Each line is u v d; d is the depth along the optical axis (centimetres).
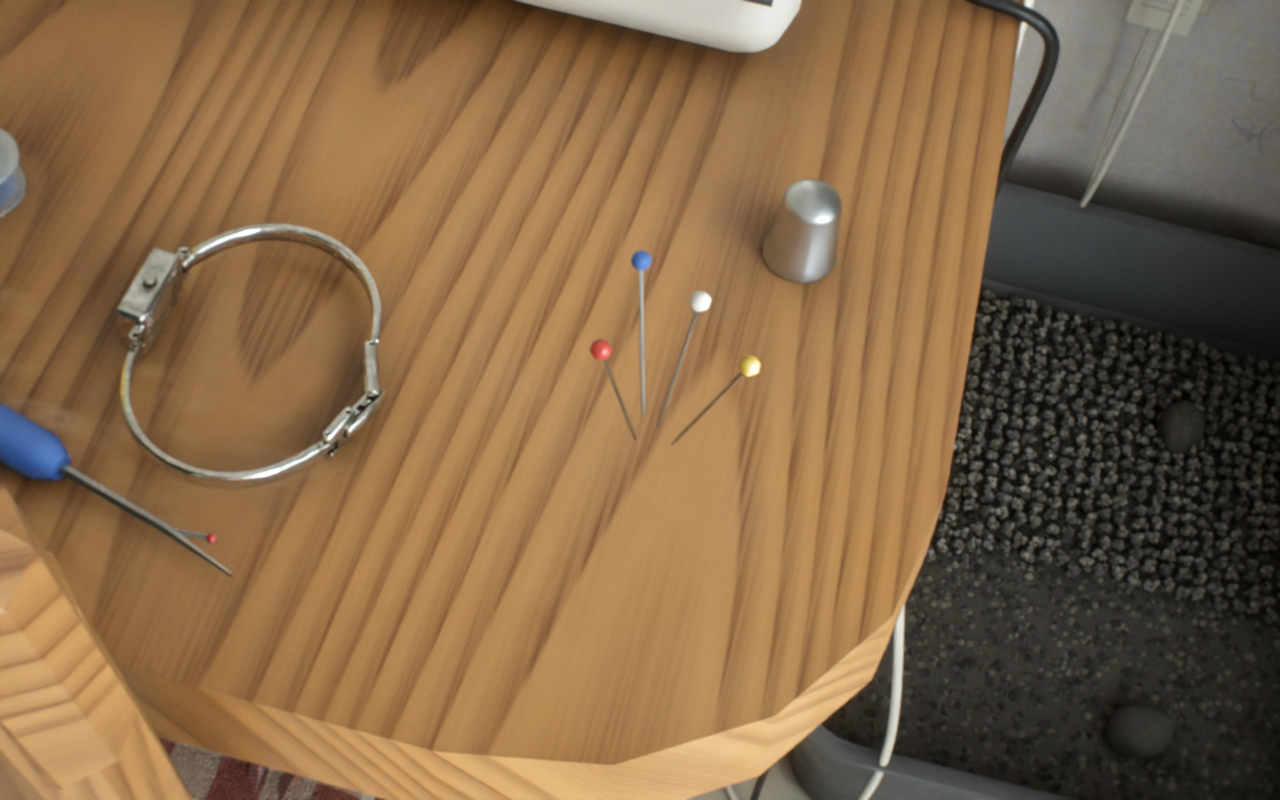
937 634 118.9
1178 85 125.2
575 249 43.1
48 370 39.8
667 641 37.4
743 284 43.0
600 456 39.8
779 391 41.3
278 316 41.2
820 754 107.3
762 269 43.3
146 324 39.4
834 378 41.7
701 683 36.9
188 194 43.0
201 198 43.0
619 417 40.5
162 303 40.0
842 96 46.9
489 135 45.0
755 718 36.6
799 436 40.7
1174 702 117.5
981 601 120.8
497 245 43.0
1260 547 125.2
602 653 37.1
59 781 25.0
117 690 24.7
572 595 37.8
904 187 45.3
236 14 46.6
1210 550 124.0
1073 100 128.6
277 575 37.4
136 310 39.1
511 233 43.2
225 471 38.7
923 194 45.2
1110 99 127.7
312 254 42.3
